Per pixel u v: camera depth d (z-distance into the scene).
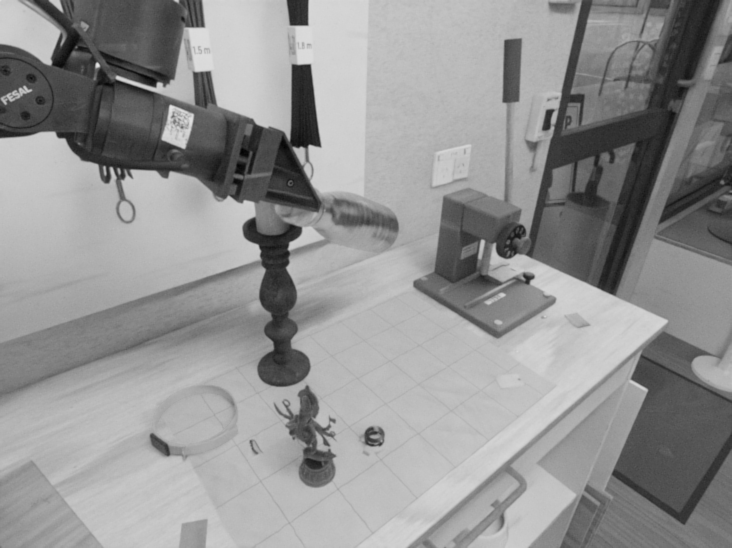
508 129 0.774
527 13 1.011
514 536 1.003
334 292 0.872
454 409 0.635
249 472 0.544
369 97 0.837
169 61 0.379
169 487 0.526
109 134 0.368
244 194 0.422
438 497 0.526
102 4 0.337
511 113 0.764
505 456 0.575
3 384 0.644
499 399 0.654
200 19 0.540
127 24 0.352
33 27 0.497
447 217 0.838
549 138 1.274
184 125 0.395
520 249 0.764
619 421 1.106
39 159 0.548
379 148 0.901
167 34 0.369
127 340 0.733
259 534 0.483
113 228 0.632
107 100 0.363
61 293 0.624
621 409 1.091
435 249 1.030
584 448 1.034
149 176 0.634
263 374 0.667
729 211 2.466
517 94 0.748
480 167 1.131
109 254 0.643
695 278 2.128
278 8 0.651
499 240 0.770
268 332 0.640
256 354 0.719
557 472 1.117
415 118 0.929
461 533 0.967
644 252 2.227
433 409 0.634
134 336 0.738
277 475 0.541
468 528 1.007
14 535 0.466
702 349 2.199
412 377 0.685
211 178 0.434
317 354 0.721
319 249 0.910
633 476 1.596
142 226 0.655
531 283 0.922
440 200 1.085
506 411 0.636
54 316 0.630
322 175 0.817
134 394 0.642
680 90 1.789
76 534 0.468
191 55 0.549
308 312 0.816
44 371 0.672
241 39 0.636
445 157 1.021
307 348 0.733
